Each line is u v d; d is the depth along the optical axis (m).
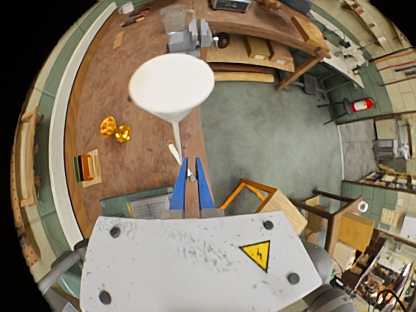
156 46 0.315
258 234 0.064
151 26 0.268
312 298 0.269
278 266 0.050
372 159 2.405
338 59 0.742
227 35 0.655
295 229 0.800
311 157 1.646
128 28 0.220
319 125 1.648
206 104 1.224
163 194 0.385
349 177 2.009
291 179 1.584
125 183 0.370
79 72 0.162
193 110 0.408
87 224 0.307
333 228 0.874
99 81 0.264
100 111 0.299
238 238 0.060
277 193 0.725
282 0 0.201
